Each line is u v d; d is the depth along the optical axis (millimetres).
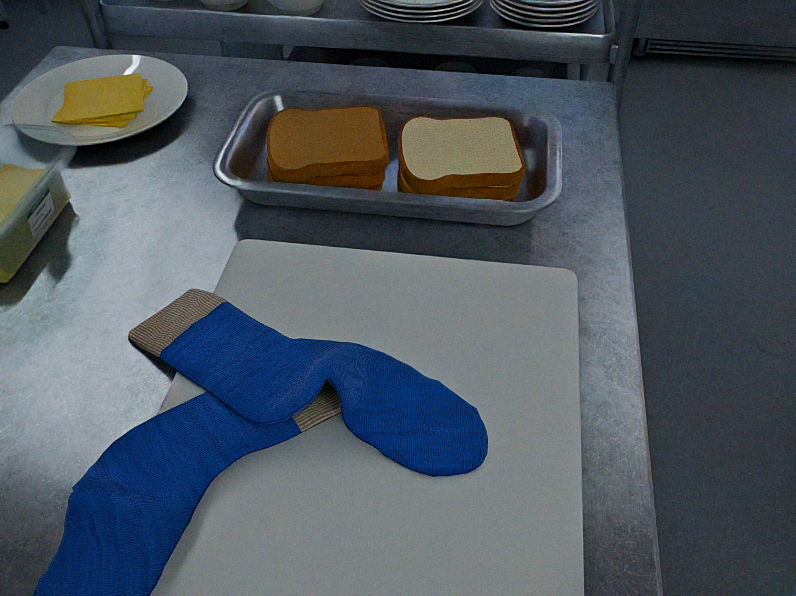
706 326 1833
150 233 707
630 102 2554
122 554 459
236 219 720
